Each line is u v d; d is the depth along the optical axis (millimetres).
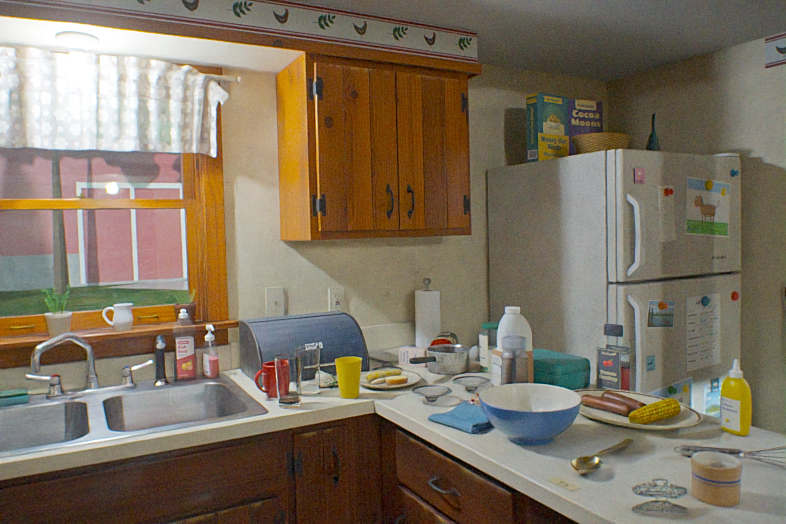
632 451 1236
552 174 2264
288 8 1837
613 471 1138
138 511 1410
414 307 2486
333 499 1659
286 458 1609
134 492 1405
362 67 2001
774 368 2332
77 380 1865
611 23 2128
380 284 2405
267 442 1561
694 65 2575
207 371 1966
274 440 1571
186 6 1690
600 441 1302
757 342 2389
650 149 2436
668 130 2707
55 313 1824
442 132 2140
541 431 1243
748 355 2424
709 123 2529
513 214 2472
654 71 2755
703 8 1984
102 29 1629
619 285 2033
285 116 2089
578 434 1351
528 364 1672
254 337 1900
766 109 2313
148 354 1968
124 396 1792
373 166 2009
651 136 2434
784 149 2261
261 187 2158
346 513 1679
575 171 2160
